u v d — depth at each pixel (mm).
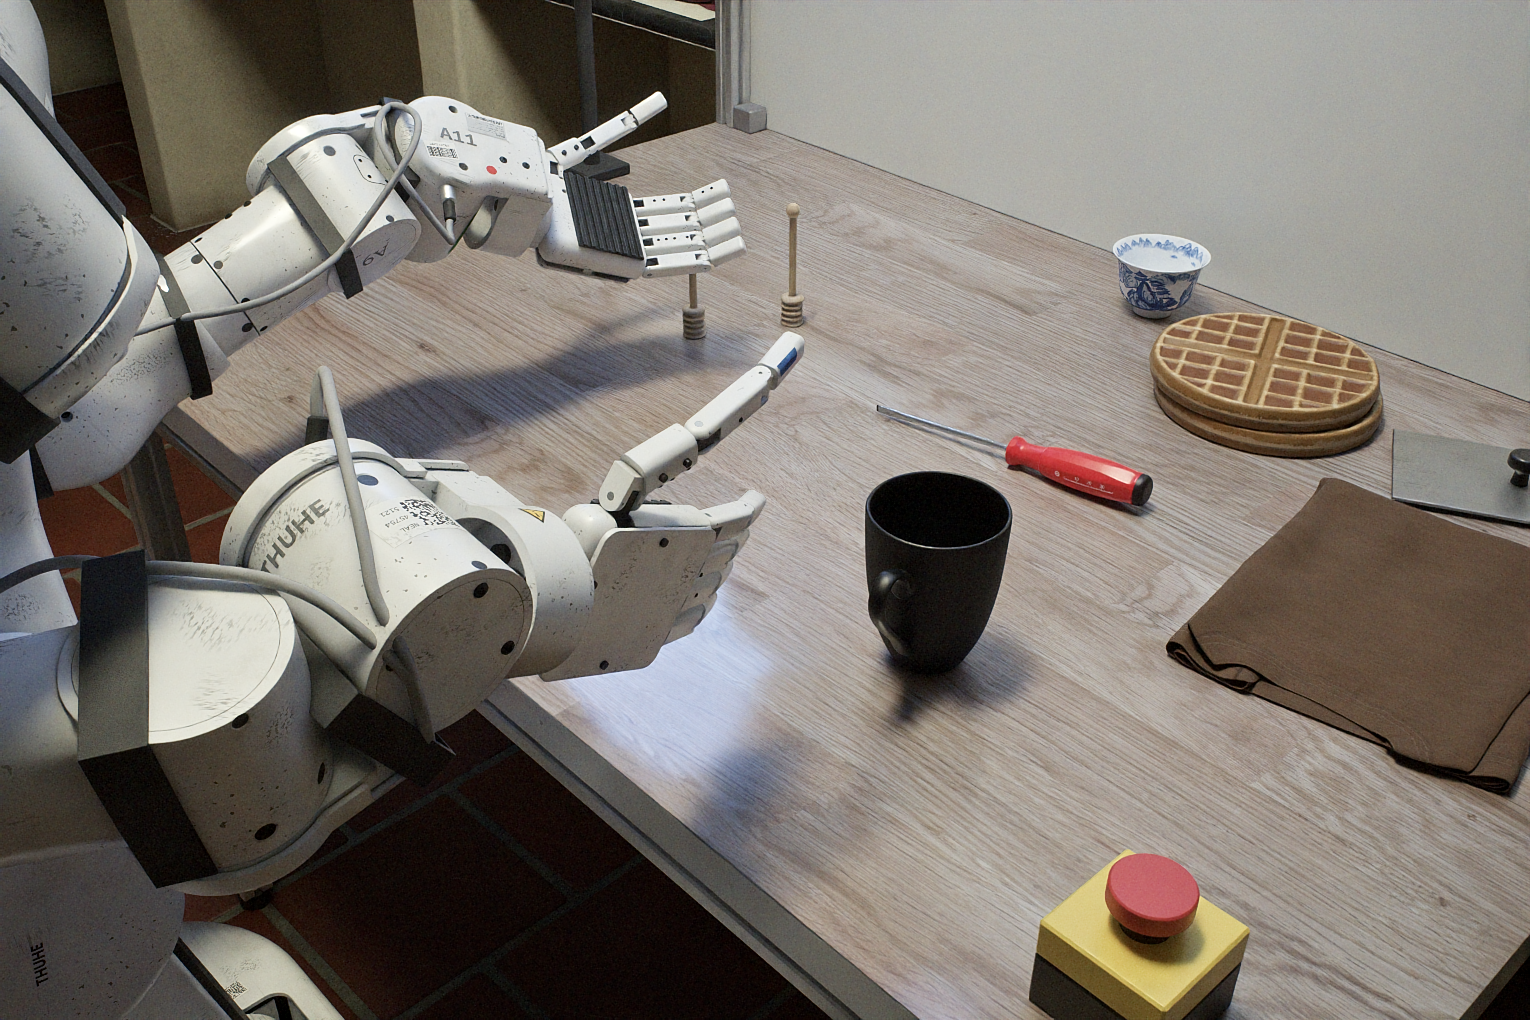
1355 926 738
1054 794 815
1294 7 1221
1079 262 1430
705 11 2024
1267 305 1343
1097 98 1396
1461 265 1197
